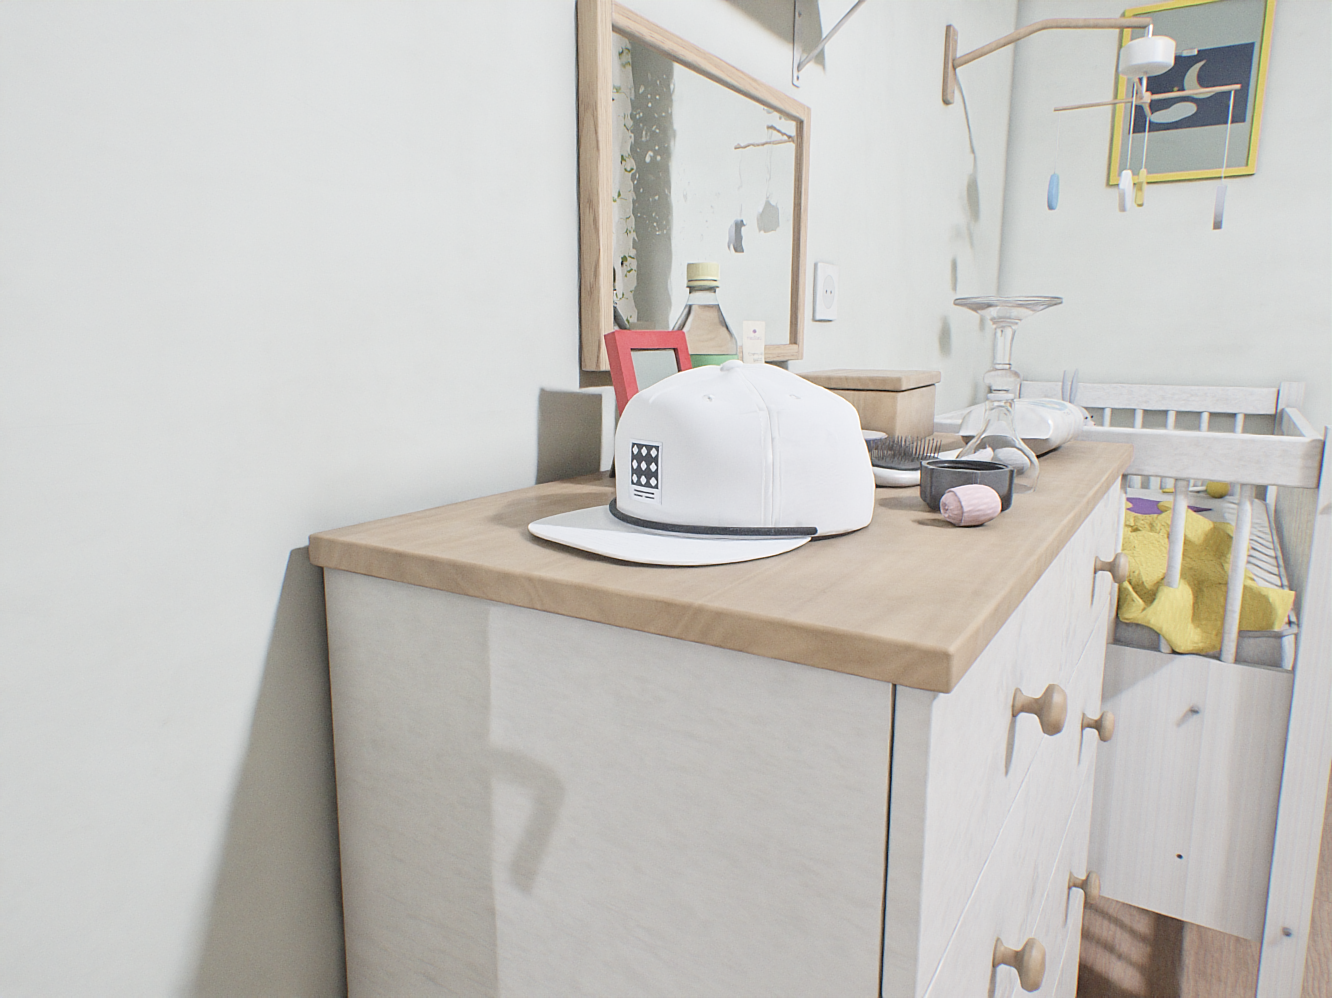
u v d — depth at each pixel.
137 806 0.555
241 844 0.619
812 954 0.474
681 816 0.506
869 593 0.486
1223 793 1.202
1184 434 1.154
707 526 0.587
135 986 0.565
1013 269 2.411
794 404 0.589
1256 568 1.477
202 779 0.590
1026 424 1.004
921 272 1.833
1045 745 0.776
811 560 0.556
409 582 0.577
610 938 0.547
